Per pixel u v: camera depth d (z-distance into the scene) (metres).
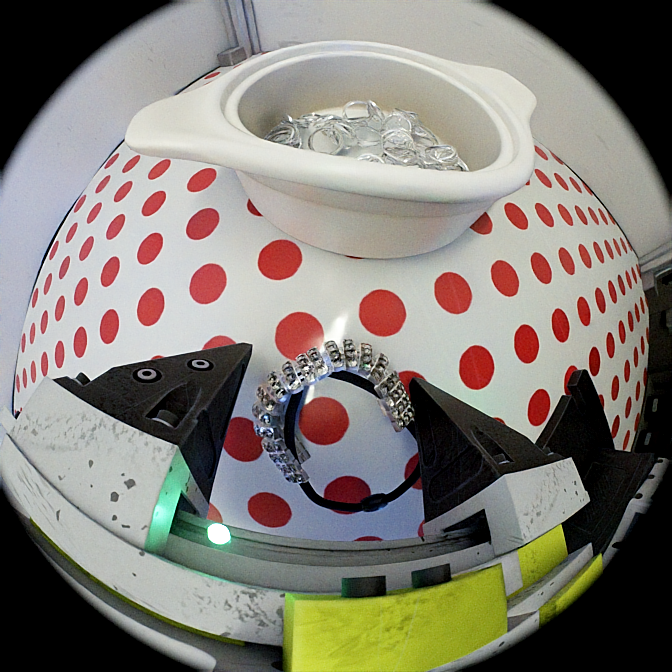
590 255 0.131
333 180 0.060
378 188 0.060
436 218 0.080
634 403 0.106
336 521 0.104
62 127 0.062
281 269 0.125
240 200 0.133
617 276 0.129
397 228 0.086
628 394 0.108
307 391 0.115
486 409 0.113
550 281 0.125
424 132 0.118
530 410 0.112
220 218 0.131
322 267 0.125
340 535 0.102
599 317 0.121
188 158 0.062
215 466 0.062
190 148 0.058
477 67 0.072
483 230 0.130
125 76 0.084
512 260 0.127
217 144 0.058
